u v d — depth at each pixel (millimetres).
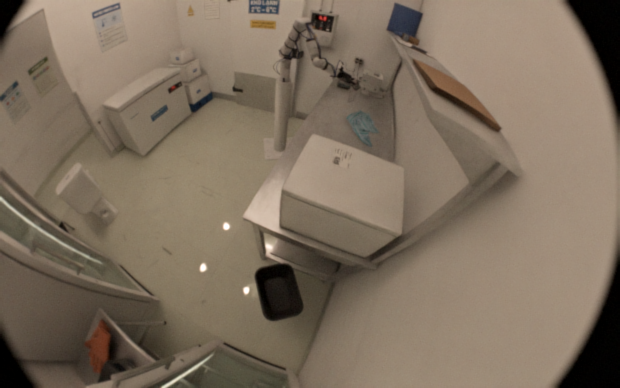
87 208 1125
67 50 702
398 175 691
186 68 2202
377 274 769
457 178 450
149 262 1378
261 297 1095
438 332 276
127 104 1498
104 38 1078
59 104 1391
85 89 1201
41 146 1265
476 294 234
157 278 1313
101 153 2055
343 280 1234
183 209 1750
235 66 2337
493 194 286
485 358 126
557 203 110
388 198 619
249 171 2120
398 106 1420
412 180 787
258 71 2307
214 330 1161
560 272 72
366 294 775
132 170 1946
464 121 227
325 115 1400
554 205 116
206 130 2480
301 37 1842
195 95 2571
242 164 2171
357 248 729
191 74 2358
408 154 932
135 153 2117
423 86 283
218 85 2813
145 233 1530
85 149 2070
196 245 1561
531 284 120
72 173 924
